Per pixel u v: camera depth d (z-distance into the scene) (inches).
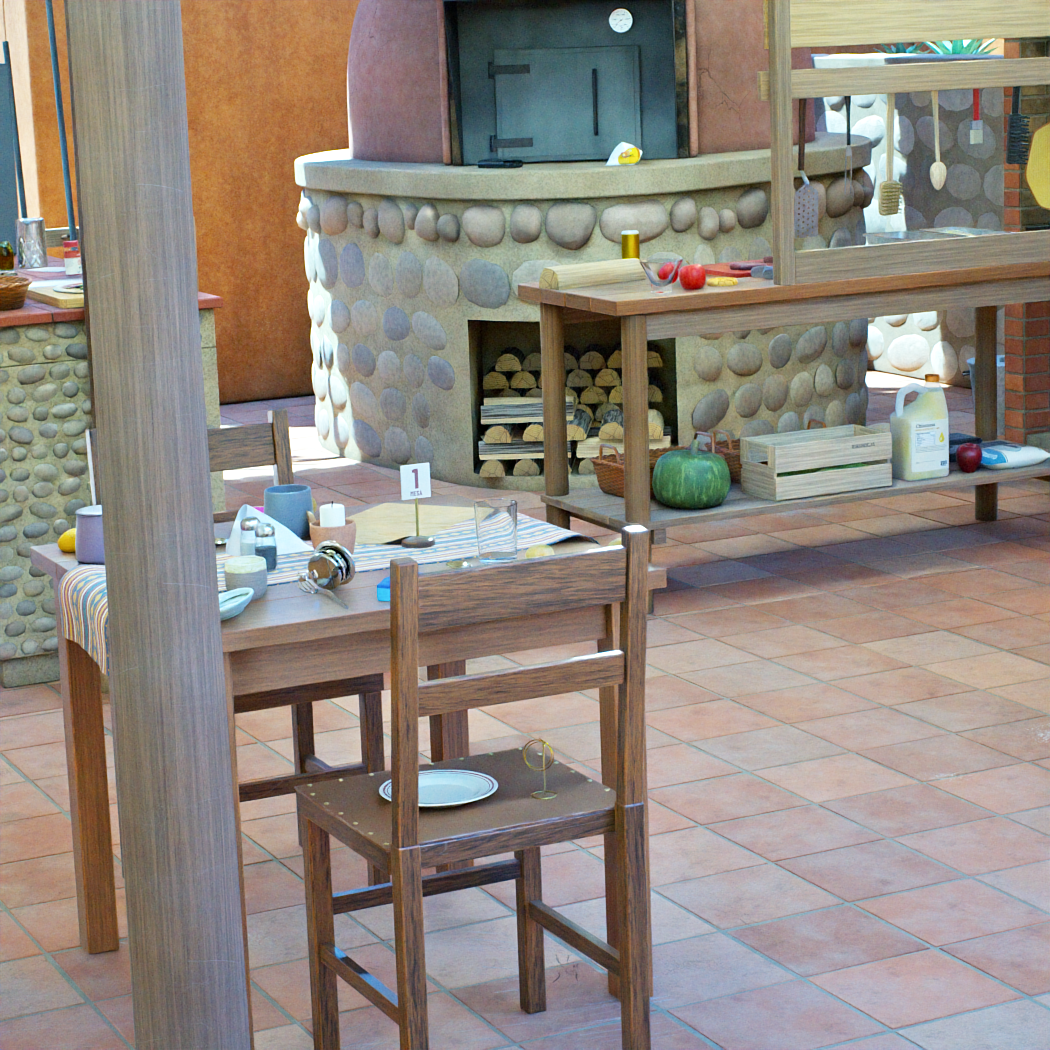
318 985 166.66
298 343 460.77
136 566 118.83
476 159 371.36
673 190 356.48
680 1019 172.43
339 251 389.41
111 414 117.79
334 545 167.11
